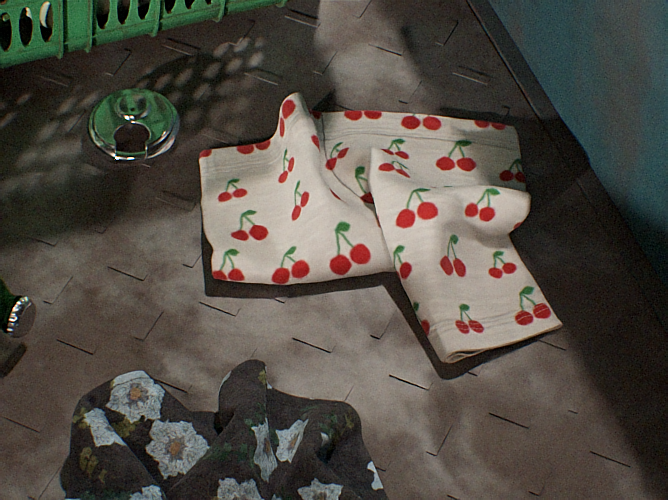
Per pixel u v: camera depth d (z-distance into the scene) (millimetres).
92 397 1213
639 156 1314
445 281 1297
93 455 1190
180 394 1260
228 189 1371
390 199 1329
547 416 1257
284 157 1381
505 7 1484
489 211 1332
